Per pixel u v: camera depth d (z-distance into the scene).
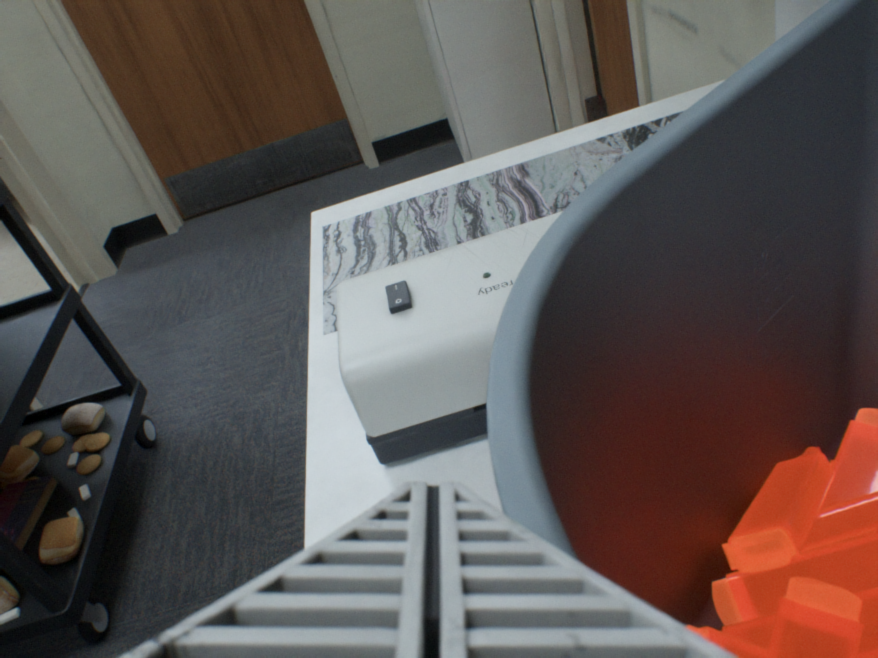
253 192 3.342
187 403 2.262
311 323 0.719
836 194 0.348
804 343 0.373
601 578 0.095
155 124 3.109
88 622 1.592
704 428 0.330
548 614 0.088
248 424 2.100
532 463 0.161
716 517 0.365
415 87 3.094
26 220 4.005
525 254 0.535
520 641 0.080
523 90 2.510
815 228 0.344
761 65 0.282
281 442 2.001
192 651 0.079
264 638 0.080
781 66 0.285
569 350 0.227
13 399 1.519
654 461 0.305
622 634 0.082
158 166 3.214
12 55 2.810
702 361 0.311
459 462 0.525
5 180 2.843
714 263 0.295
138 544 1.848
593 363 0.247
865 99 0.339
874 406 0.437
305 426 2.025
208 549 1.770
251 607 0.087
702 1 1.100
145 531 1.877
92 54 2.917
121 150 3.064
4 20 2.737
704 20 1.114
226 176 3.281
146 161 3.154
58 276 1.846
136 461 2.109
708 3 1.082
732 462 0.358
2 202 1.693
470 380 0.501
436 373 0.495
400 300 0.521
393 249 0.786
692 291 0.290
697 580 0.370
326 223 0.880
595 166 0.806
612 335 0.257
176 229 3.303
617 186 0.243
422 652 0.079
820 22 0.299
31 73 2.856
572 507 0.208
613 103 2.407
